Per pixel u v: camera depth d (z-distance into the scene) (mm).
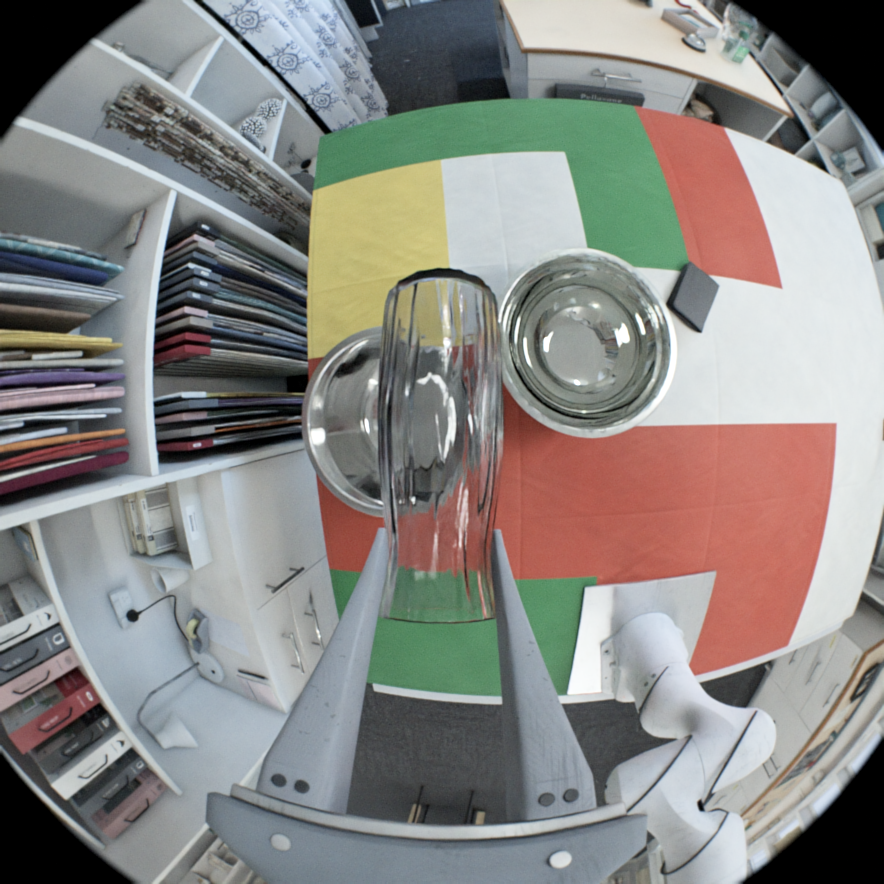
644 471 532
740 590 503
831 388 403
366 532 649
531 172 504
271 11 336
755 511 485
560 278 464
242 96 623
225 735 669
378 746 1902
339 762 72
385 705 1814
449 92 1287
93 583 594
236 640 812
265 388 1499
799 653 956
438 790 1882
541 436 564
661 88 472
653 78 443
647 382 437
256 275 863
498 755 1710
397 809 2047
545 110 470
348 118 939
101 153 243
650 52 364
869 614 611
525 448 572
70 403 407
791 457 453
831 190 287
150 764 360
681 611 529
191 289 635
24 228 255
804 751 502
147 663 705
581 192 491
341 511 655
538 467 571
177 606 866
